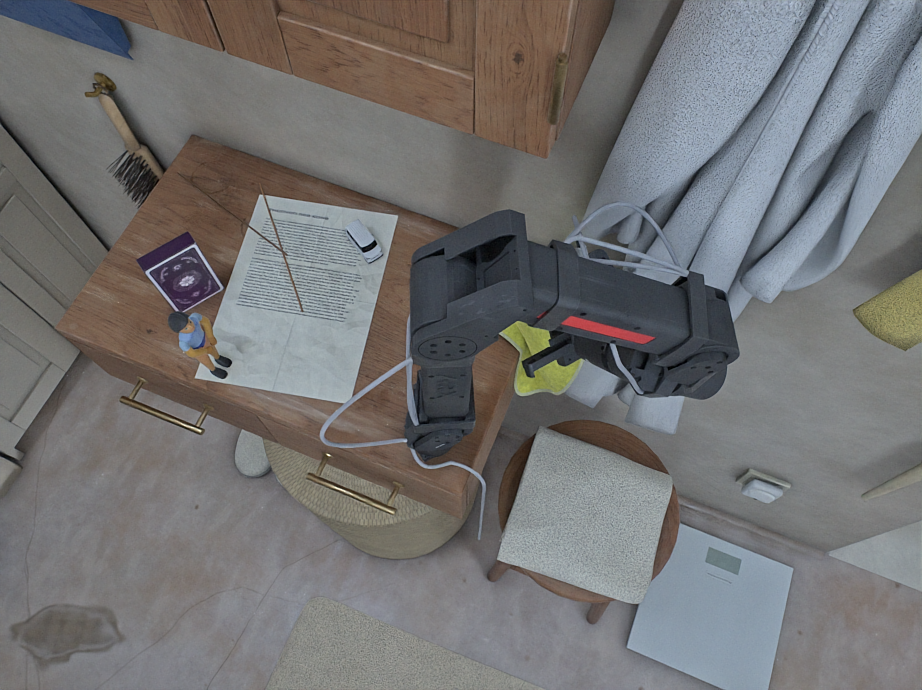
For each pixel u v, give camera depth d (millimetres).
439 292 597
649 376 743
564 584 1258
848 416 1133
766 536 1735
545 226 1004
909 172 698
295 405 976
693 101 602
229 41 638
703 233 732
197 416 1846
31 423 1836
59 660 1616
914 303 723
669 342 663
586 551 1237
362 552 1713
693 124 620
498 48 525
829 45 514
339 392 982
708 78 578
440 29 535
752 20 521
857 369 1014
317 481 1031
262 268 1059
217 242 1078
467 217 1061
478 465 1016
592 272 614
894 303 742
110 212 1594
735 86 569
